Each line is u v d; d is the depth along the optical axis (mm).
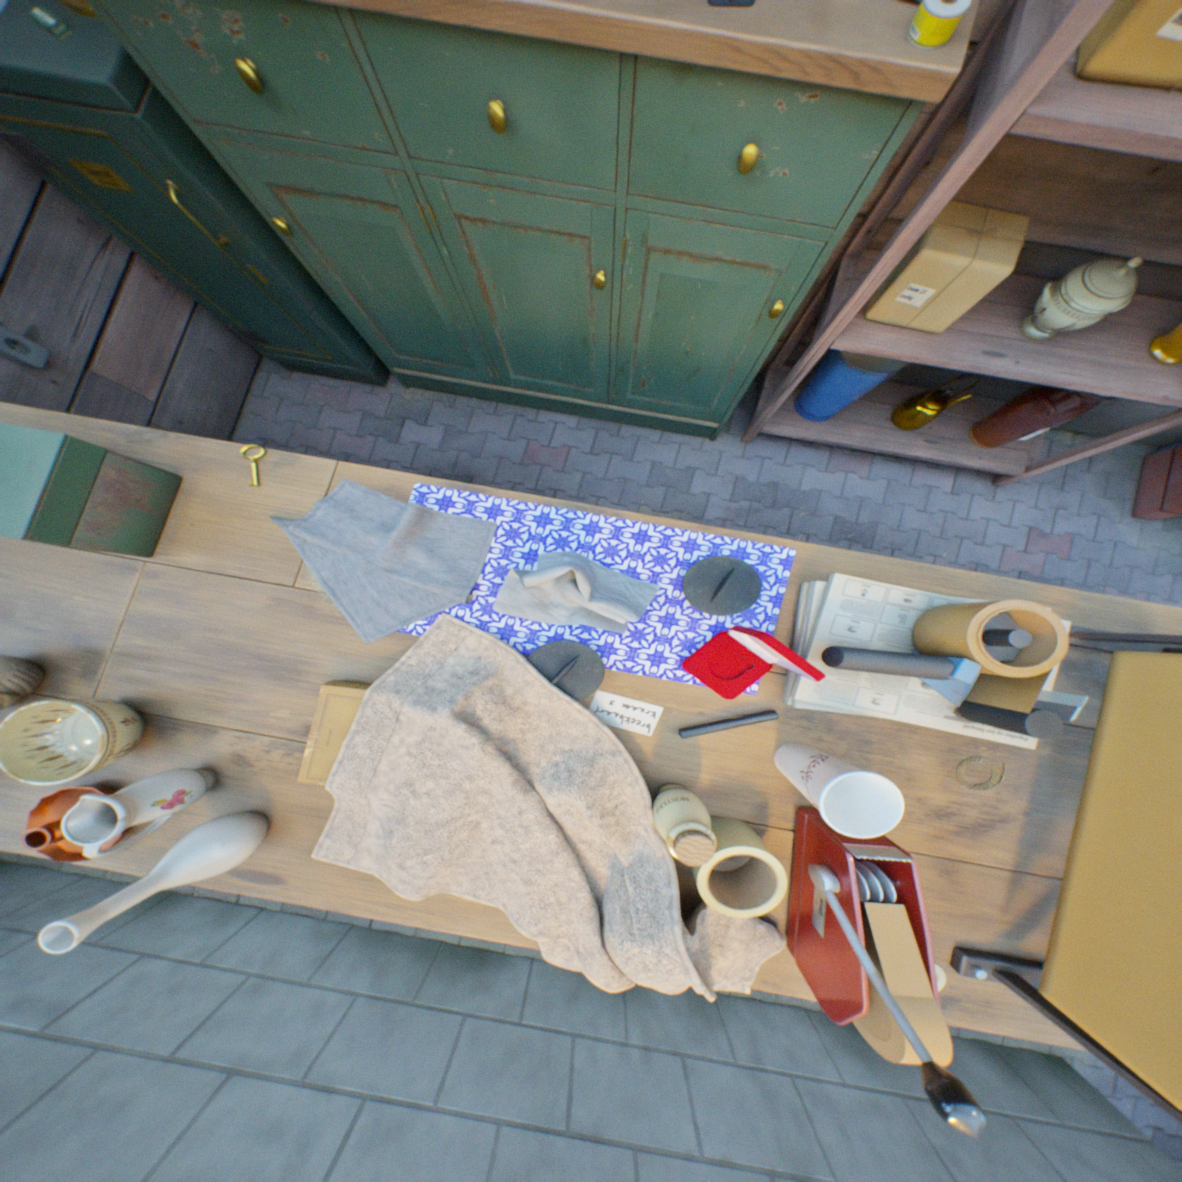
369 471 376
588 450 1326
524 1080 898
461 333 1011
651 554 370
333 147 627
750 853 308
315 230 785
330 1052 886
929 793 359
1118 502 1318
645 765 360
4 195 772
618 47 455
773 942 335
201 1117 748
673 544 371
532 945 349
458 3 443
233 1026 903
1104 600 370
